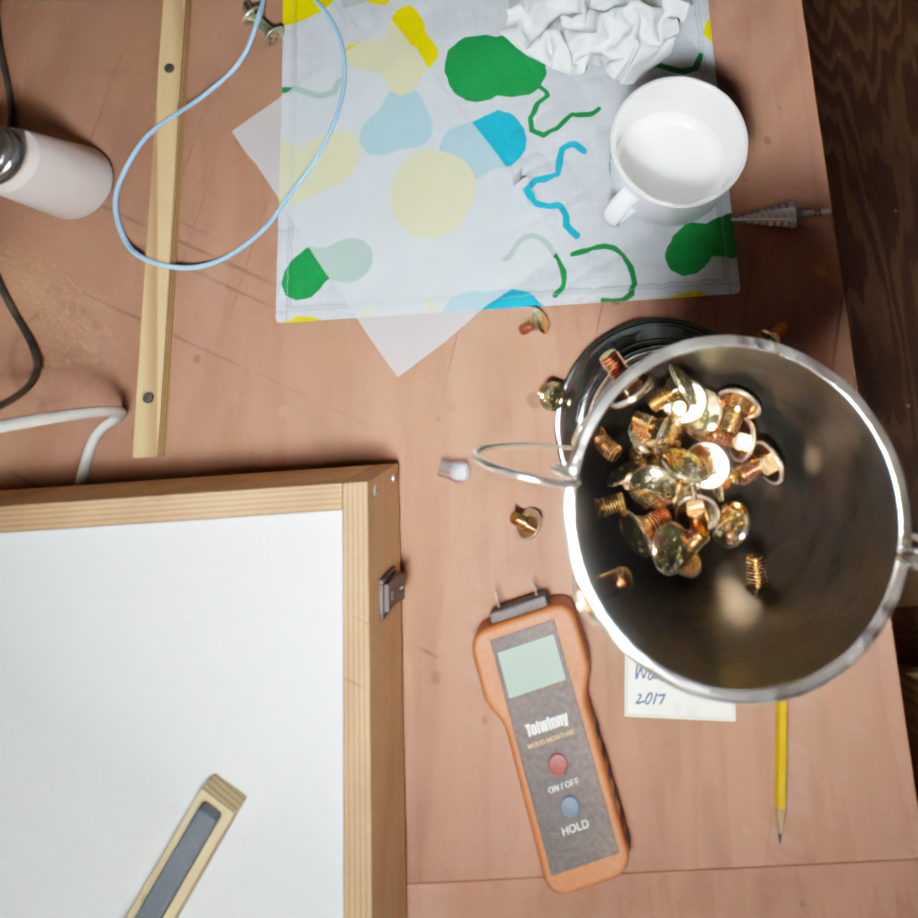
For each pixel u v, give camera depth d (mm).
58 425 594
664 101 594
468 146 633
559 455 568
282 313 607
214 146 643
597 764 505
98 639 479
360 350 600
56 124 652
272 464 582
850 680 536
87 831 455
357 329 604
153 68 661
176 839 437
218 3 673
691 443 396
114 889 448
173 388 598
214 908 444
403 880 506
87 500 499
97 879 450
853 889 508
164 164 628
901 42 1587
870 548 296
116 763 463
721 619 325
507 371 592
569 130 634
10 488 585
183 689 471
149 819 456
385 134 638
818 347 589
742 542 366
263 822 453
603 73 644
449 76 648
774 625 311
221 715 467
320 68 654
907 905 505
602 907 510
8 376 604
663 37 646
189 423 591
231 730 465
